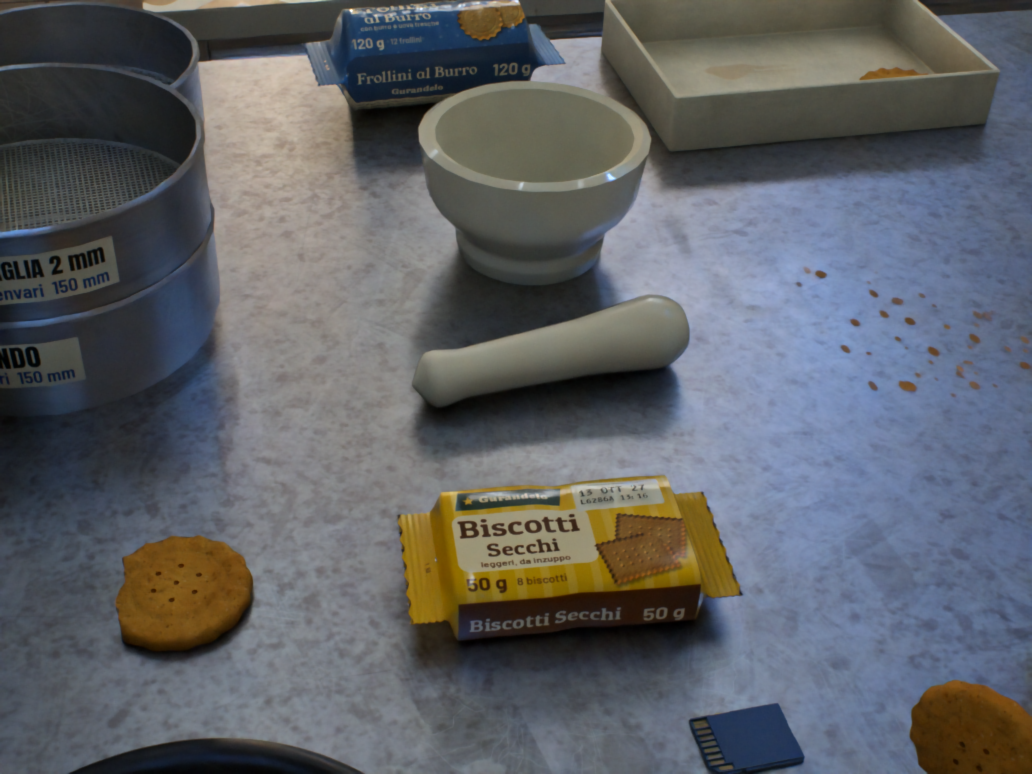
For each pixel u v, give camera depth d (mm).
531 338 586
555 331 589
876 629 496
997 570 521
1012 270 689
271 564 512
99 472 550
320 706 461
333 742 450
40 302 540
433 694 466
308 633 486
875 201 739
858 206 735
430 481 552
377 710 460
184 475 550
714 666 480
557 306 652
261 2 945
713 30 889
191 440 567
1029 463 571
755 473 561
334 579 507
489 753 448
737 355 625
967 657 486
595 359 590
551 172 704
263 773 428
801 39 895
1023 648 491
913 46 881
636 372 613
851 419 591
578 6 998
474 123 689
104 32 802
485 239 641
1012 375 619
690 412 591
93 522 527
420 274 670
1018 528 540
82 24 799
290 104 809
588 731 456
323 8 953
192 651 478
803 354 627
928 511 546
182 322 592
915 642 491
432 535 507
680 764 447
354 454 563
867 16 909
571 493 510
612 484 514
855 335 640
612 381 607
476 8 785
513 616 475
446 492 509
